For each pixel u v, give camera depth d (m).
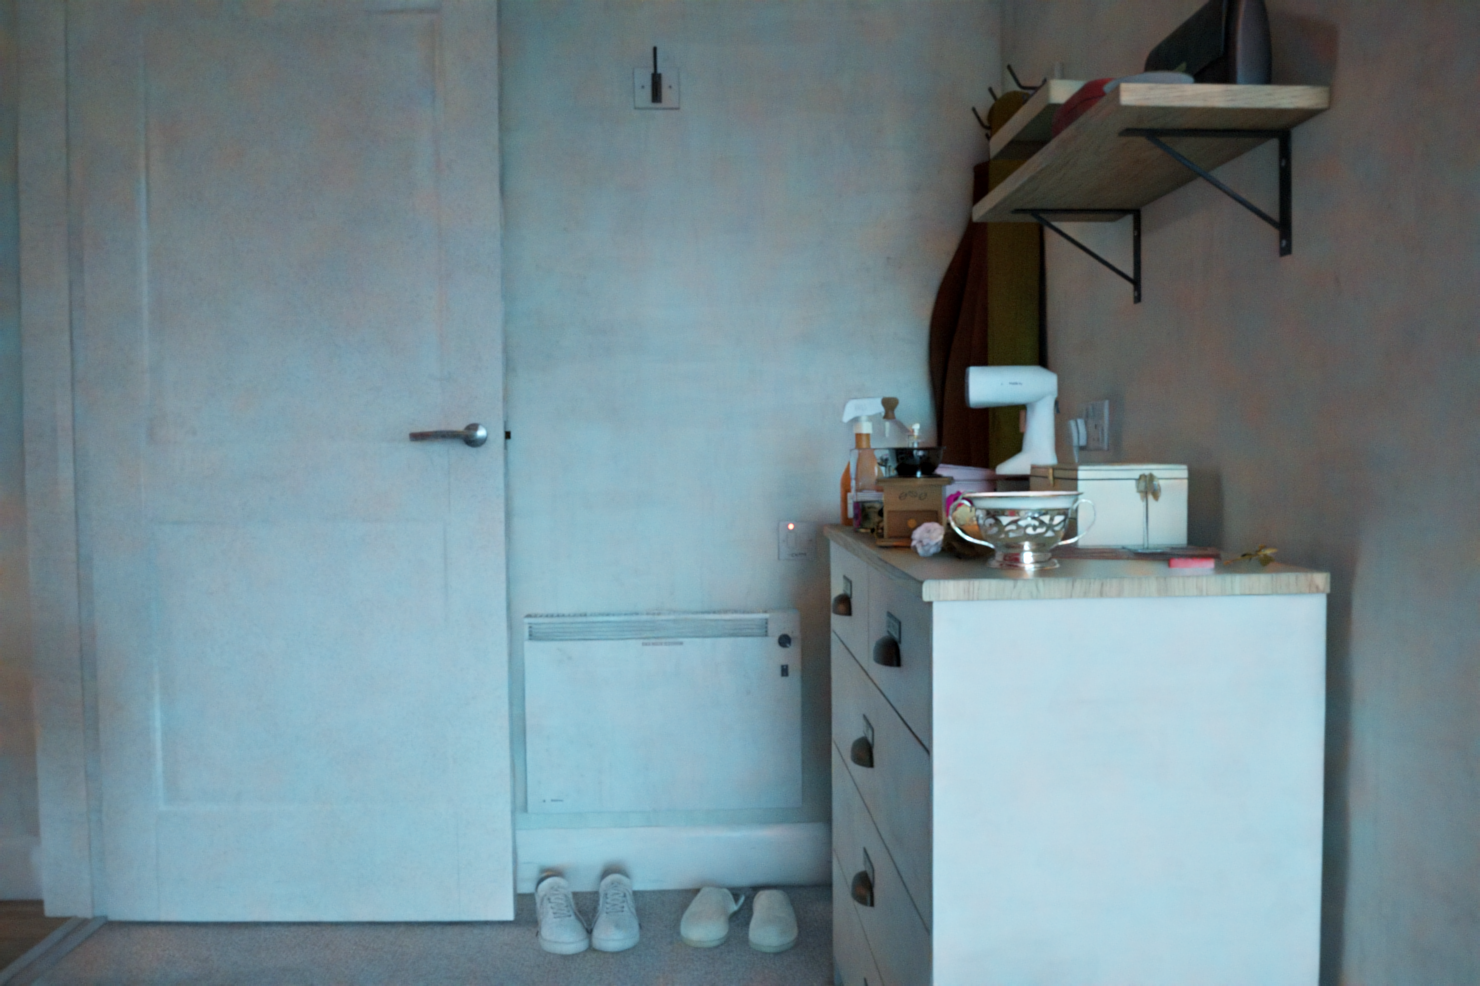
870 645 1.646
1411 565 1.126
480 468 2.366
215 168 2.341
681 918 2.434
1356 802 1.224
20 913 2.456
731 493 2.590
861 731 1.743
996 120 2.303
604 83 2.545
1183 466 1.539
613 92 2.546
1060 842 1.233
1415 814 1.121
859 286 2.586
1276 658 1.237
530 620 2.491
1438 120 1.071
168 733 2.386
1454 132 1.048
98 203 2.338
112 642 2.372
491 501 2.368
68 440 2.394
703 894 2.389
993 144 1.859
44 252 2.389
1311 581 1.229
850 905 1.887
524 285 2.553
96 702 2.428
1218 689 1.235
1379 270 1.172
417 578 2.375
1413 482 1.122
